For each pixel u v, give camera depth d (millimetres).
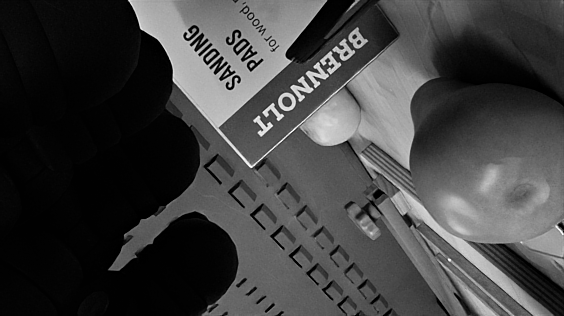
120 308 135
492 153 237
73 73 76
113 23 77
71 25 74
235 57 344
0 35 72
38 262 119
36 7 74
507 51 263
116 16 77
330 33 347
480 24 266
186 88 345
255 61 346
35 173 105
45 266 119
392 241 906
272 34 344
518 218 247
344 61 352
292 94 354
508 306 530
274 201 769
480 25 266
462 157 242
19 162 103
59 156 106
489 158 237
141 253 146
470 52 294
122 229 132
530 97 244
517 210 246
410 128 482
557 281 455
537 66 252
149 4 332
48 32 74
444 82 310
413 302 1016
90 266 131
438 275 701
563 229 362
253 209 762
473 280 564
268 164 728
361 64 354
